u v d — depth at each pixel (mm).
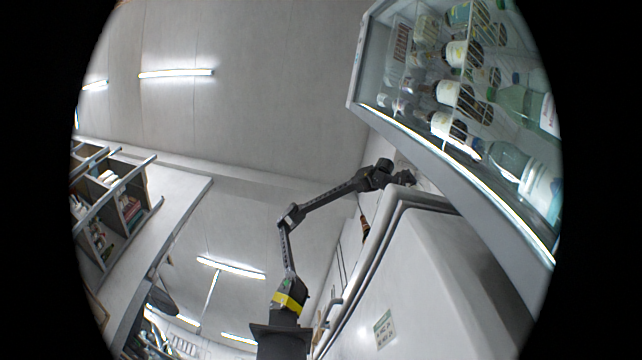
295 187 2193
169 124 1954
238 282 3294
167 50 1539
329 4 1563
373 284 361
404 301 246
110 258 704
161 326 4329
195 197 1653
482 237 175
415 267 240
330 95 1999
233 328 4297
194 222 2645
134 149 1894
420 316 200
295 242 2862
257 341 419
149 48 1451
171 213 1362
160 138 2014
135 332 653
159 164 1894
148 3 1147
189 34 1522
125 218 899
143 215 1188
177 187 1678
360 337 359
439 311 169
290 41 1725
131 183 1098
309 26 1666
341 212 2320
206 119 2000
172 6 1296
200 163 2098
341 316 518
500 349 80
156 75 1615
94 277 502
